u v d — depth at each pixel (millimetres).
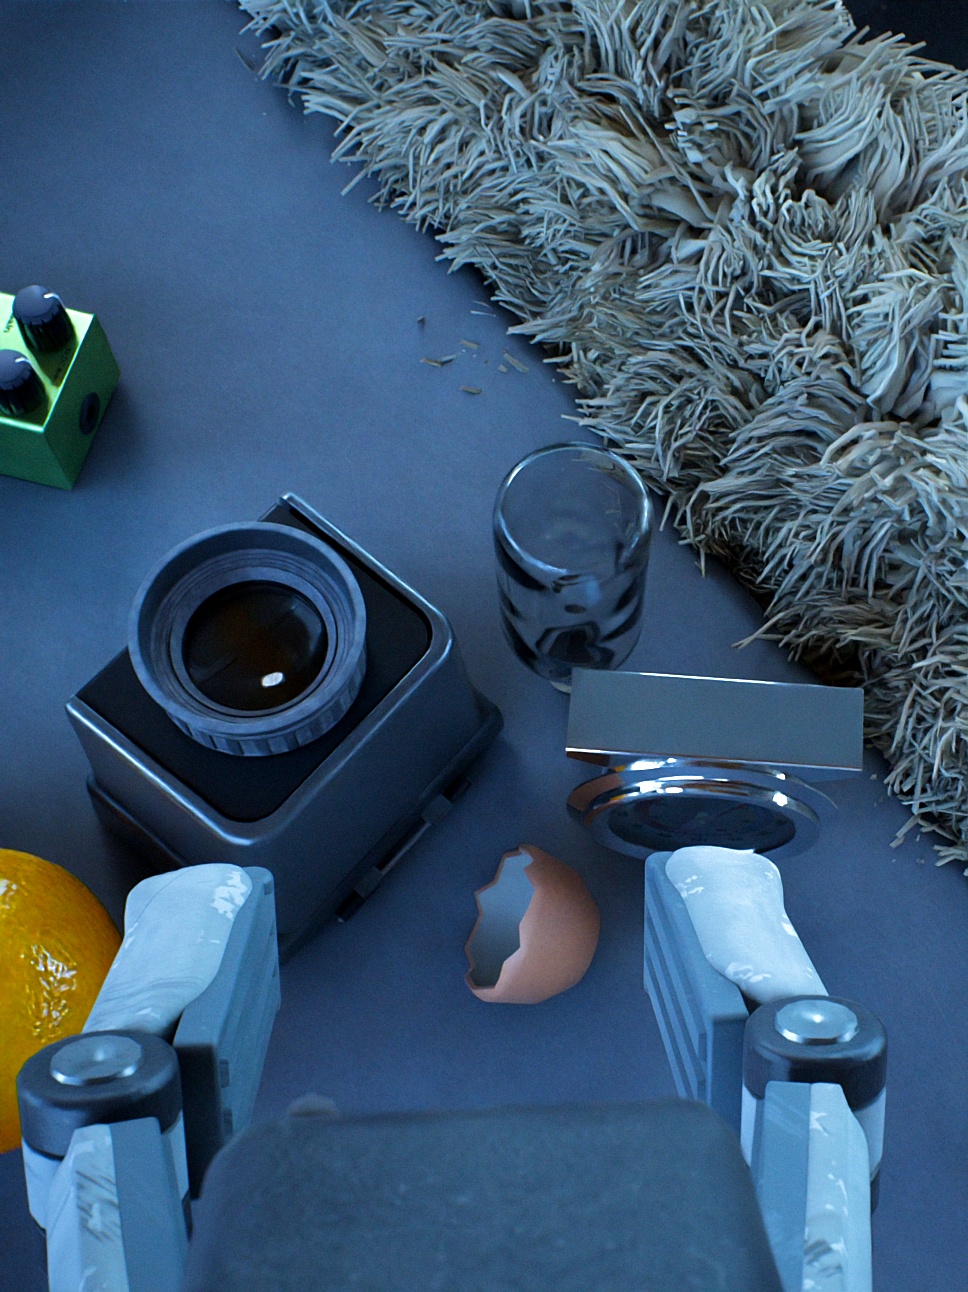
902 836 512
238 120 585
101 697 421
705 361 514
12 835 489
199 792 415
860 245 490
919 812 516
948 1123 482
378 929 488
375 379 553
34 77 585
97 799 468
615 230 539
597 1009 485
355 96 587
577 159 508
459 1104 473
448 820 502
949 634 489
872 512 473
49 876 431
